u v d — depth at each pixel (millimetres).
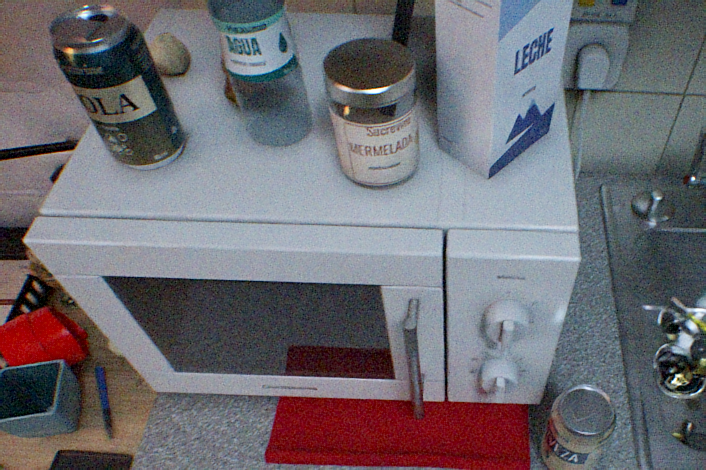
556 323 541
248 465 647
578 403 573
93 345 924
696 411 889
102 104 442
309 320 560
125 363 908
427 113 557
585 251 830
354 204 490
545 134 545
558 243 475
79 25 426
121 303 531
